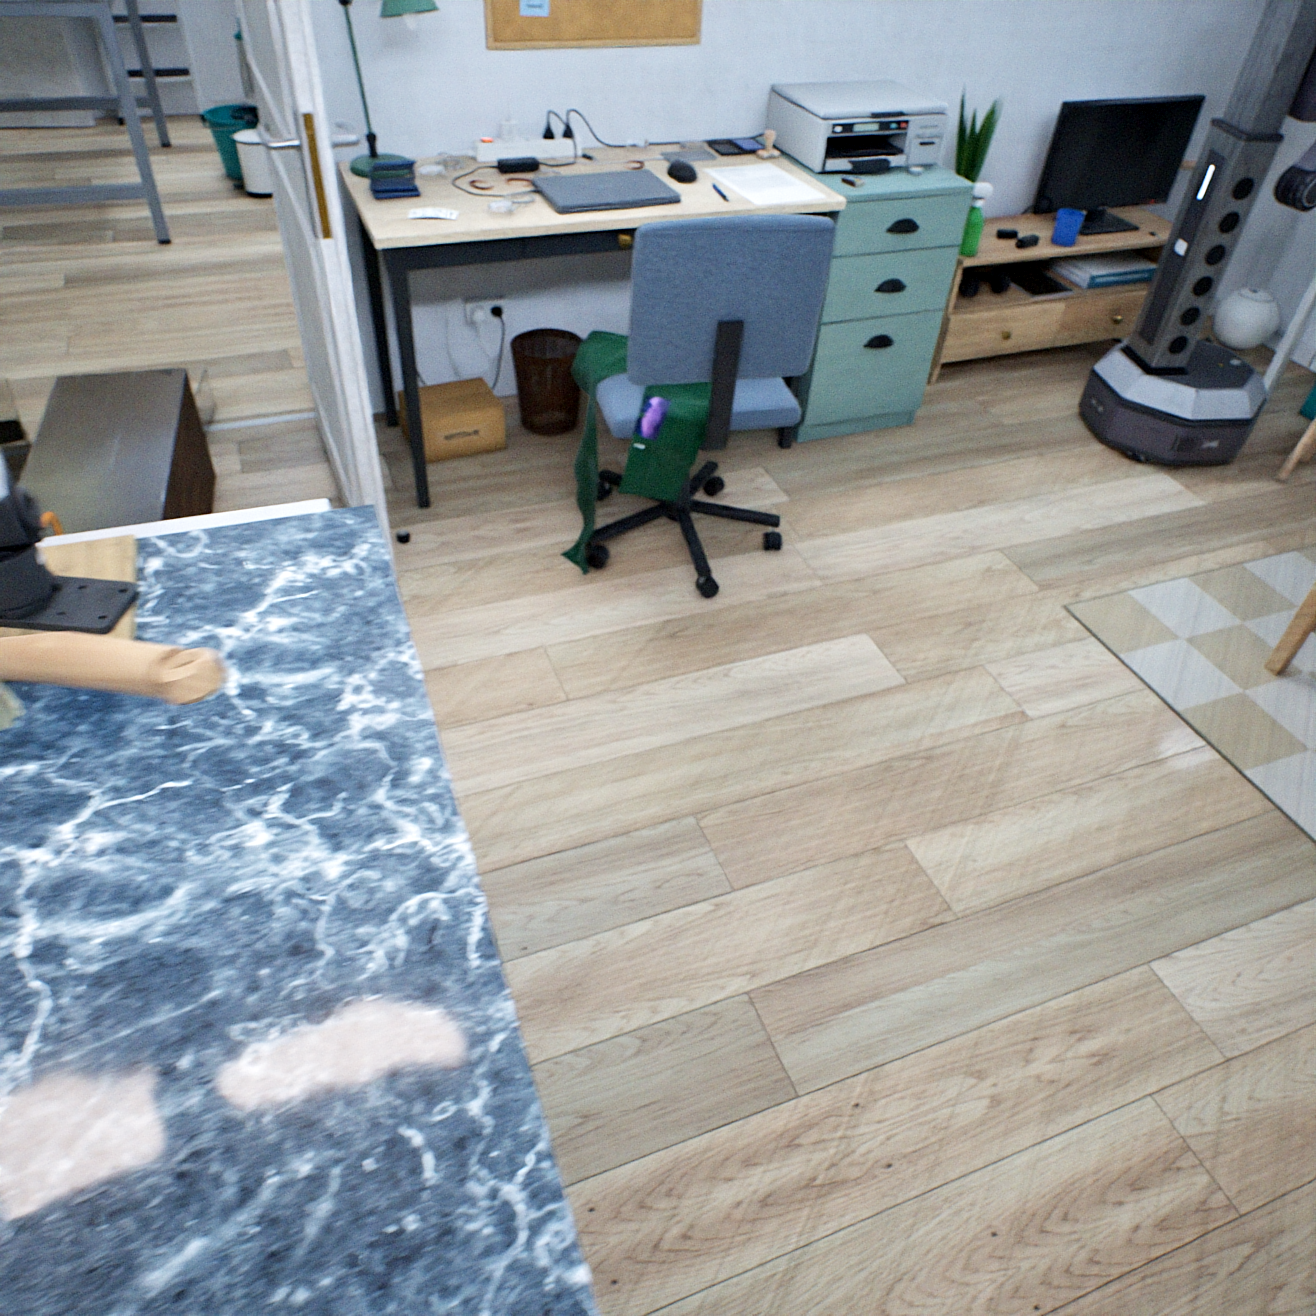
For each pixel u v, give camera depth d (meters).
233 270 3.902
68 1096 0.635
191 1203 0.593
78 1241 0.575
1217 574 2.707
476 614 2.434
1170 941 1.842
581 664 2.320
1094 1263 1.434
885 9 2.923
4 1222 0.580
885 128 2.729
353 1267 0.572
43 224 4.154
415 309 2.976
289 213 2.266
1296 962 1.823
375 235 2.242
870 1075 1.624
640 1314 1.359
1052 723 2.254
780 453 3.077
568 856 1.915
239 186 4.511
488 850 1.916
